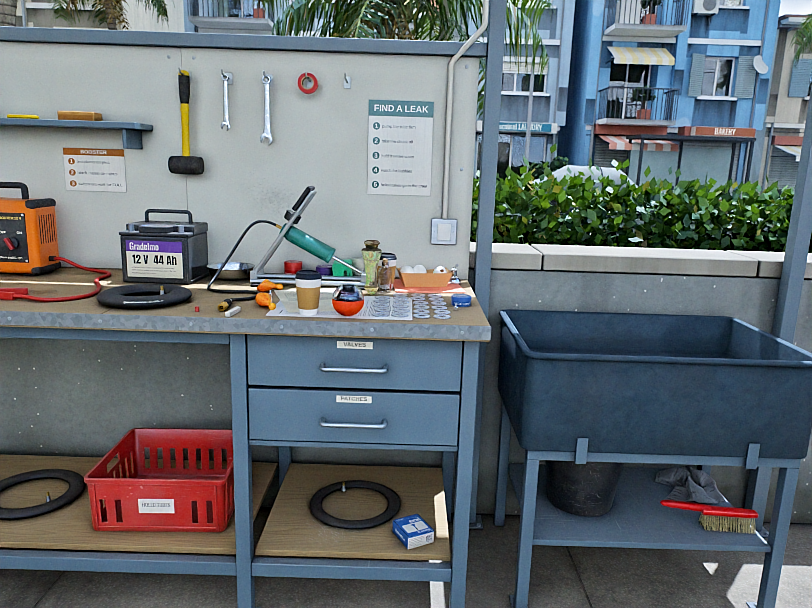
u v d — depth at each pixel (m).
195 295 1.787
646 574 2.066
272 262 2.162
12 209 1.930
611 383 1.703
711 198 2.828
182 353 2.262
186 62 2.025
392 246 2.149
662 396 1.710
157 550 1.770
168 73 2.032
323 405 1.639
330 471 2.231
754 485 2.295
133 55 2.021
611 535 1.859
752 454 1.739
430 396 1.633
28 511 1.881
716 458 1.759
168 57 2.020
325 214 2.127
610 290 2.210
